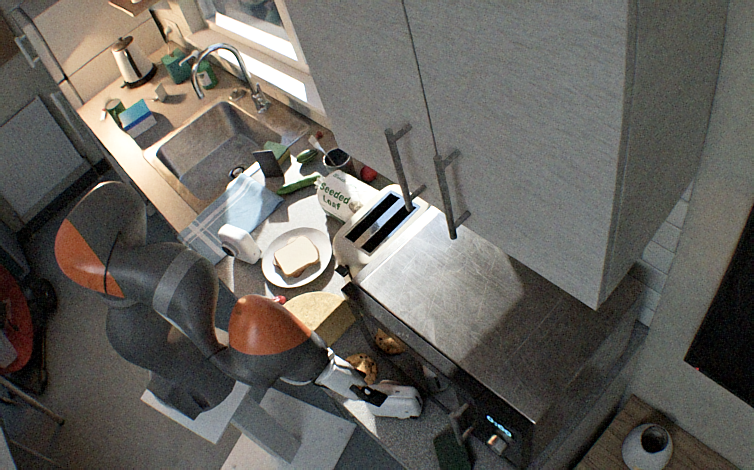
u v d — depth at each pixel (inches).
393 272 46.89
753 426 44.19
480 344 40.95
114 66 105.22
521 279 43.55
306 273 63.29
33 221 138.60
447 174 32.80
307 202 70.56
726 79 27.29
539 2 18.73
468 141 28.75
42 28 90.54
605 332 38.87
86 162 143.37
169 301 38.78
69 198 143.89
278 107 84.48
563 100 21.30
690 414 52.68
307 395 93.21
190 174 90.64
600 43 17.84
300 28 34.24
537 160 25.28
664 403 55.84
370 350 55.68
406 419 50.20
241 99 88.55
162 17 103.99
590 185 23.41
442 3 22.85
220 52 89.50
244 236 63.10
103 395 101.81
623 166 21.81
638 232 28.32
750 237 29.71
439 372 40.66
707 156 32.10
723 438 49.85
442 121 29.37
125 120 89.15
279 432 80.39
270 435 78.33
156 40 108.93
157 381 59.47
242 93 89.13
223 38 92.52
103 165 147.11
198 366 59.60
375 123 35.46
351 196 62.63
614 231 25.03
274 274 63.94
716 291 35.51
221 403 62.79
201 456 89.64
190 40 95.72
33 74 121.15
